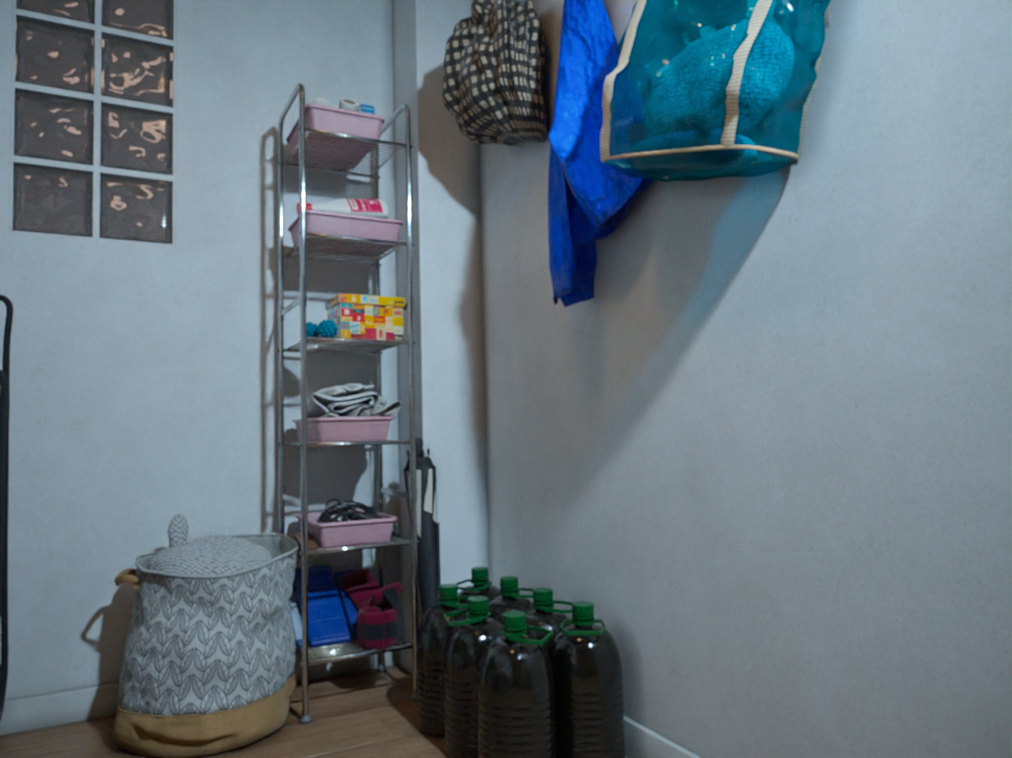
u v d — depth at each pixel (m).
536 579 2.020
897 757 1.095
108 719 1.931
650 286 1.605
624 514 1.678
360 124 2.060
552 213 1.718
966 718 1.008
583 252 1.767
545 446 1.984
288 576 1.890
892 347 1.108
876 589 1.127
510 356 2.162
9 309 1.651
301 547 1.905
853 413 1.165
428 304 2.238
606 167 1.633
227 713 1.702
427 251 2.248
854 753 1.158
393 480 2.374
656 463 1.582
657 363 1.582
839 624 1.184
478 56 1.891
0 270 1.917
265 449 2.196
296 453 2.237
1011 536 0.960
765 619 1.317
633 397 1.653
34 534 1.914
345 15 2.402
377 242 2.051
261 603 1.788
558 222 1.703
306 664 1.884
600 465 1.762
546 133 1.973
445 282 2.269
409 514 2.127
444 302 2.263
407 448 2.314
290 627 1.921
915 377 1.076
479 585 2.066
